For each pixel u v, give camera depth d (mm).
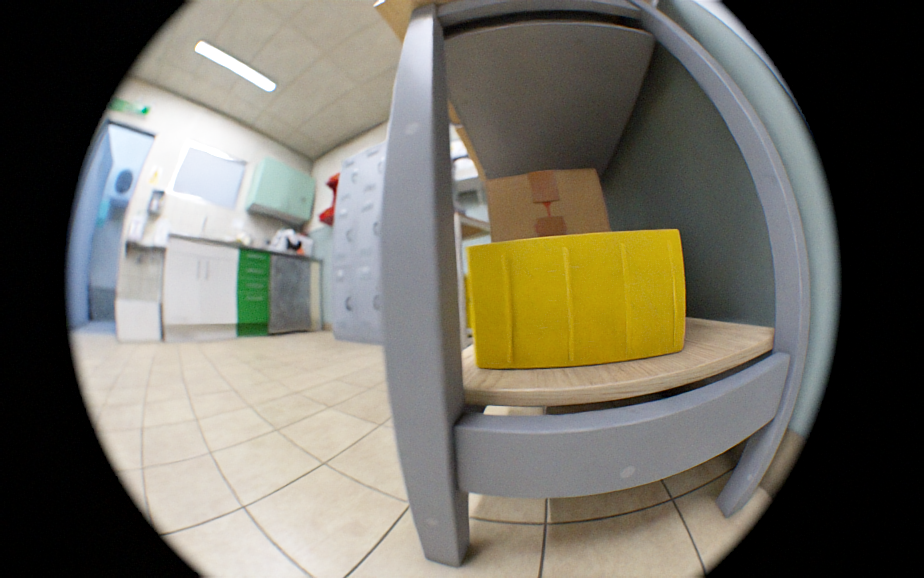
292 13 503
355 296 1691
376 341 1607
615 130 368
